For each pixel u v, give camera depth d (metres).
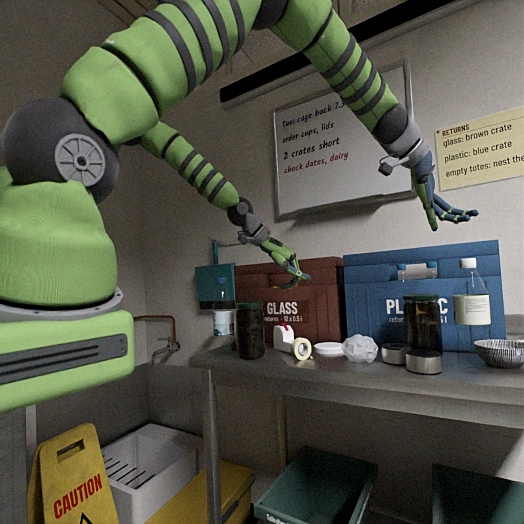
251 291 1.142
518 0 1.034
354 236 1.300
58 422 1.471
